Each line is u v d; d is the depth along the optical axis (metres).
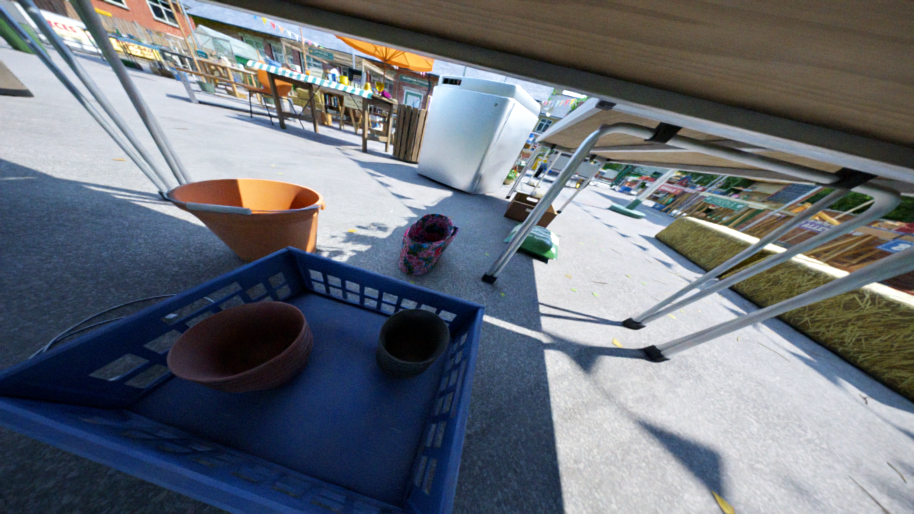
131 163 0.930
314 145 2.219
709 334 0.512
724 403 0.550
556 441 0.386
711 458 0.423
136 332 0.262
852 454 0.507
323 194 1.133
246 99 5.160
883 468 0.494
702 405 0.528
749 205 3.225
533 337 0.594
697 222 1.822
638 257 1.472
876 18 0.133
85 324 0.372
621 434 0.423
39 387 0.209
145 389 0.303
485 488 0.312
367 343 0.453
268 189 0.613
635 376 0.558
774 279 1.173
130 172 0.861
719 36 0.181
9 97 1.302
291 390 0.351
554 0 0.190
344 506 0.223
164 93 2.913
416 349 0.369
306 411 0.333
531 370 0.501
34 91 1.538
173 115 1.905
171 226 0.640
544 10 0.207
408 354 0.357
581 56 0.273
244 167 1.205
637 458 0.393
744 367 0.697
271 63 2.199
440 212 1.321
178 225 0.651
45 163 0.775
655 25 0.188
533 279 0.872
